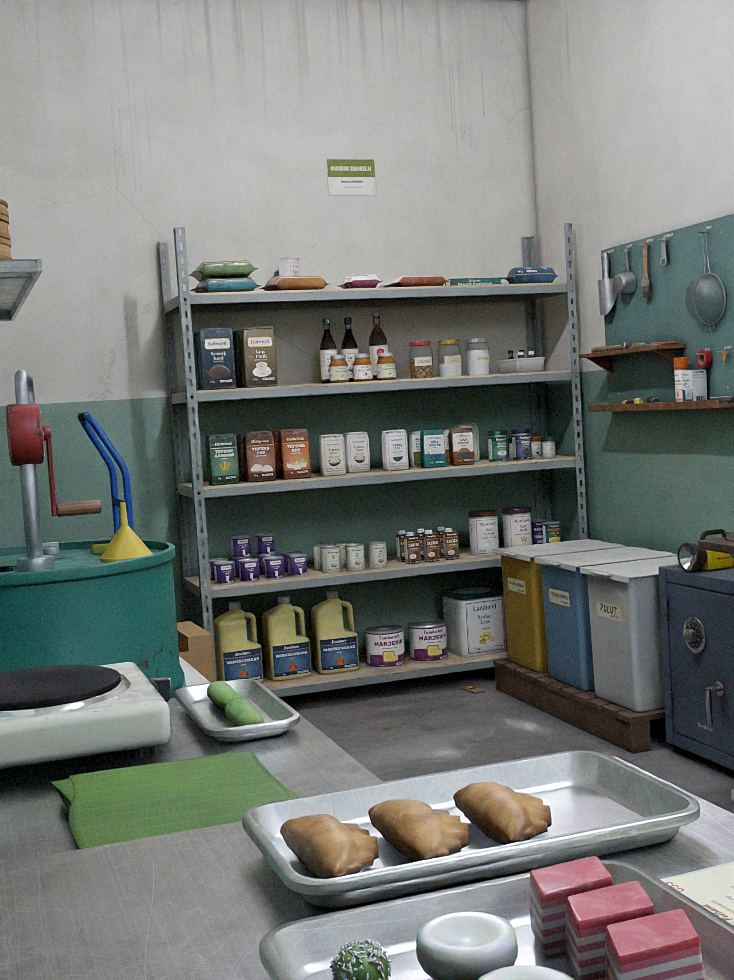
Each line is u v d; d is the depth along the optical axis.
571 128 4.938
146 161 4.727
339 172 4.984
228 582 4.562
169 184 4.761
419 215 5.110
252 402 4.908
